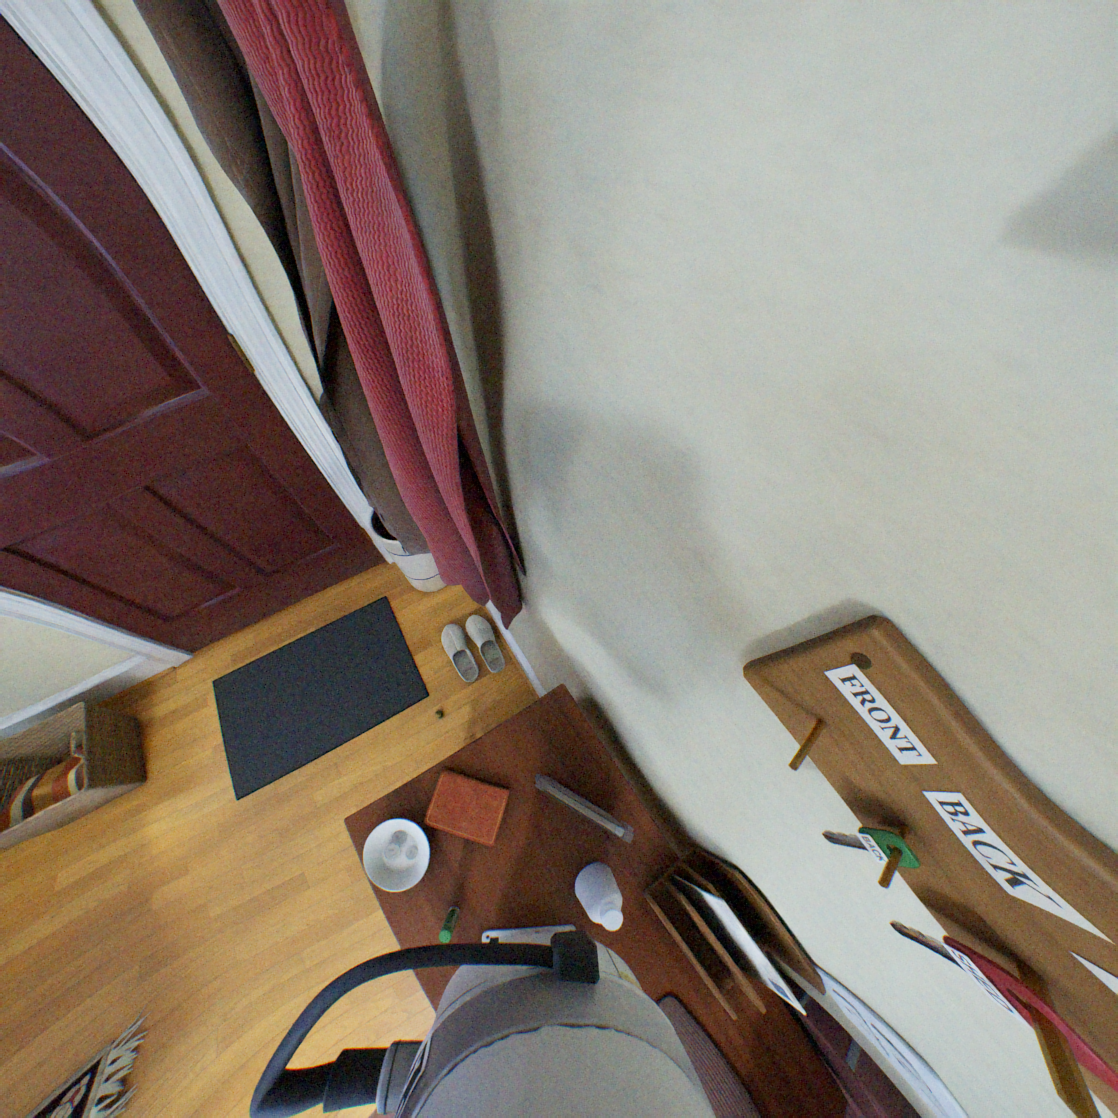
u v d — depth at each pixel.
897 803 0.115
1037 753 0.075
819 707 0.137
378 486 0.503
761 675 0.163
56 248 0.366
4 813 0.719
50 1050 0.624
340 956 0.774
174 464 0.702
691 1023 0.308
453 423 0.197
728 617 0.186
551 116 0.123
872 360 0.082
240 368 0.653
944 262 0.059
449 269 0.286
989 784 0.080
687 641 0.234
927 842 0.106
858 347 0.083
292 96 0.100
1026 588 0.068
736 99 0.073
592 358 0.185
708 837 0.381
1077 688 0.064
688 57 0.075
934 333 0.067
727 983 0.331
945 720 0.090
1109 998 0.077
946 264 0.058
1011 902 0.085
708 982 0.298
